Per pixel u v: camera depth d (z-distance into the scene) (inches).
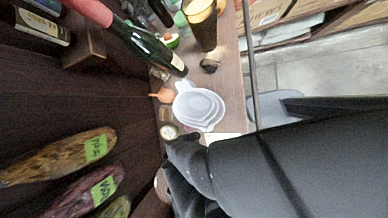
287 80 34.38
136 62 12.96
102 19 4.04
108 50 6.53
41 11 6.12
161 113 12.56
